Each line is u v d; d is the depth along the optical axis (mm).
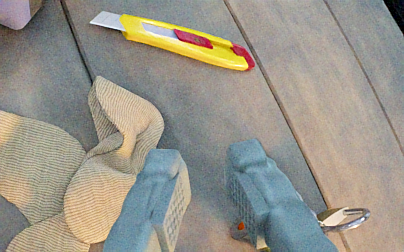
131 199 128
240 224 309
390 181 438
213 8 392
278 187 127
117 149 266
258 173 134
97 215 253
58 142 269
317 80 431
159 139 314
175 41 338
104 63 313
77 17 315
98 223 253
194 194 312
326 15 487
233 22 398
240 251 314
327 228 310
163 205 122
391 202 427
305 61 432
